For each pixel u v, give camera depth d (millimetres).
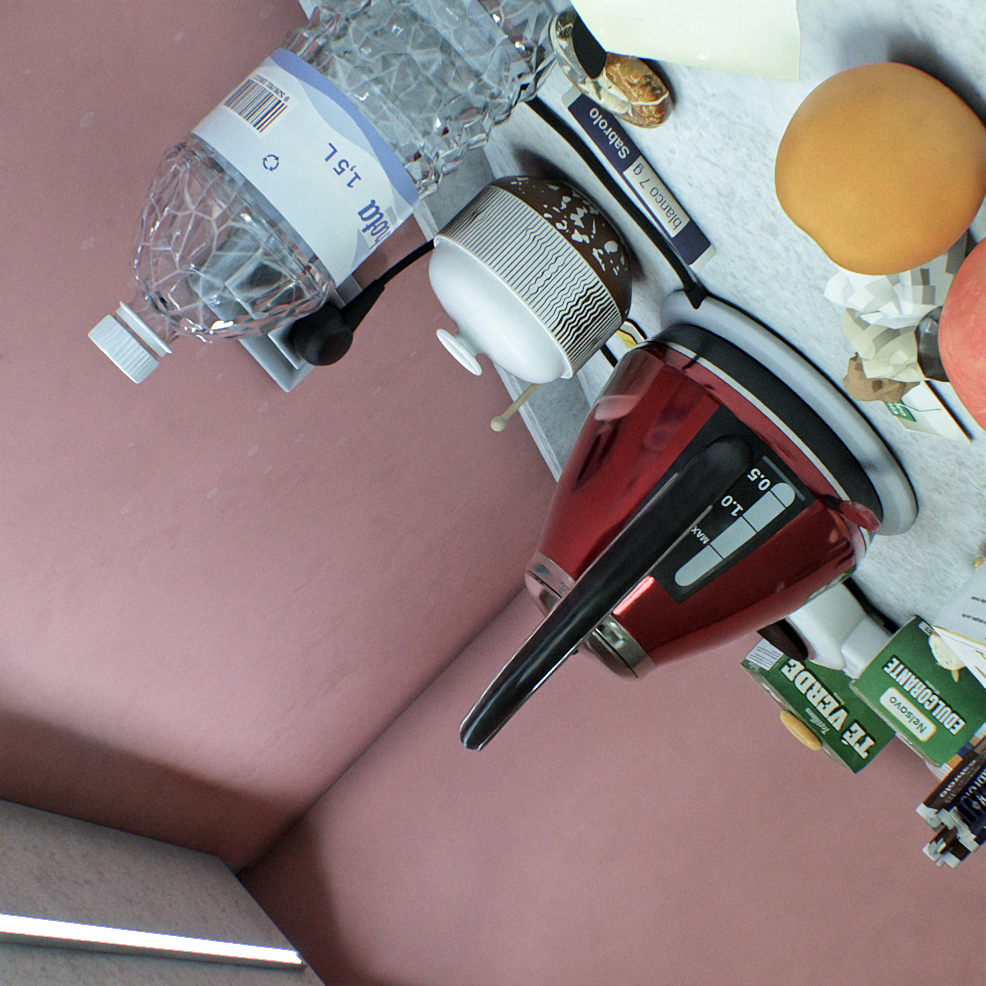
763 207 682
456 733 1568
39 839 1094
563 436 1364
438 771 1559
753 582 817
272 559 1158
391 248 992
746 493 795
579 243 849
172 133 776
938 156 454
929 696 1028
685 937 1443
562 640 782
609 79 648
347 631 1348
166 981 1067
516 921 1487
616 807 1502
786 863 1444
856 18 492
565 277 849
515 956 1475
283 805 1518
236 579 1137
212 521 1057
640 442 818
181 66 749
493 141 944
